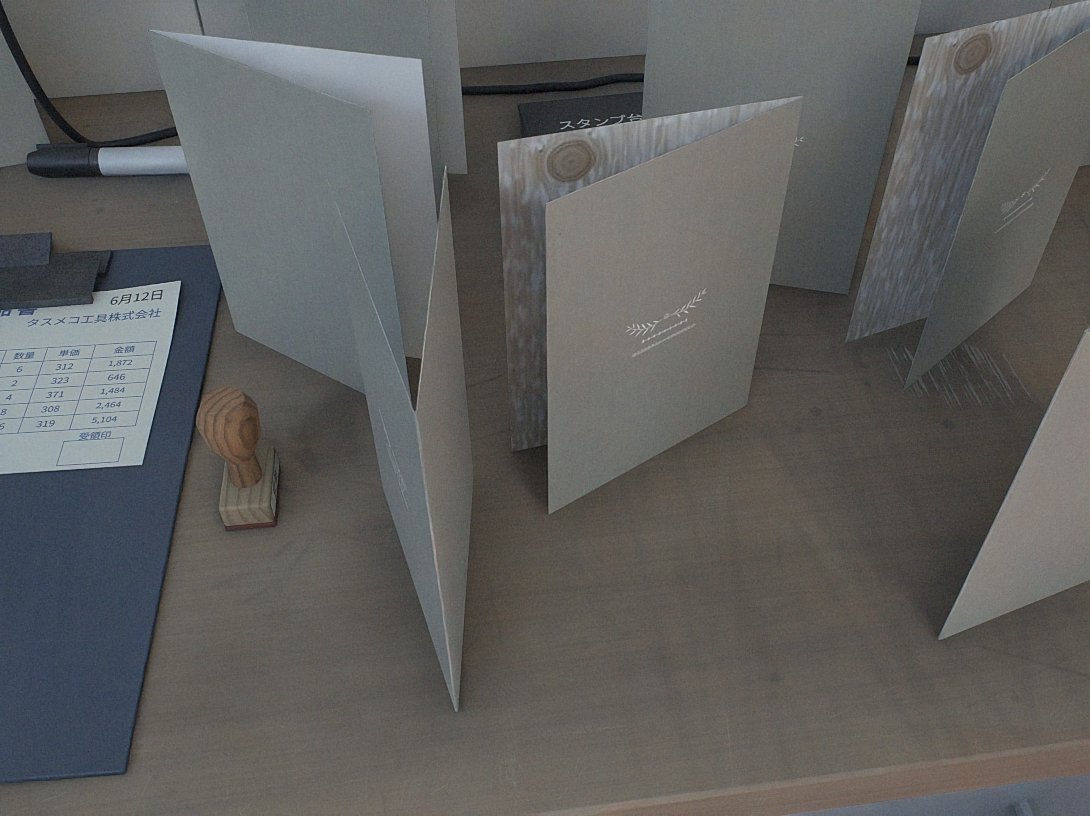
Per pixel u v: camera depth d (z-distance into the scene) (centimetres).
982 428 52.1
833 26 48.5
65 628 44.3
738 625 44.5
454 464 40.6
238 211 49.9
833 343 56.3
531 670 43.1
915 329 57.0
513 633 44.3
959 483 49.7
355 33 58.3
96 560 46.7
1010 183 48.1
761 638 44.1
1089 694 42.2
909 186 49.8
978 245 49.7
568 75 75.6
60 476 50.0
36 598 45.3
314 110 42.3
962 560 46.7
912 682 42.6
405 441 33.8
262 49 44.5
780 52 50.0
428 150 46.3
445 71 62.2
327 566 46.7
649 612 45.0
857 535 47.7
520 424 50.0
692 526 48.1
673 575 46.3
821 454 51.0
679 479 50.0
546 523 48.3
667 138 40.8
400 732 41.3
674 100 53.0
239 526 47.8
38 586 45.7
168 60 45.6
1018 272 56.5
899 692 42.3
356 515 48.7
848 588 45.7
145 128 71.2
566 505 49.0
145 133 70.8
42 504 48.8
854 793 41.2
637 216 39.5
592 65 76.5
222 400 44.6
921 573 46.2
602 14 75.4
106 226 63.8
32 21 70.5
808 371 54.9
